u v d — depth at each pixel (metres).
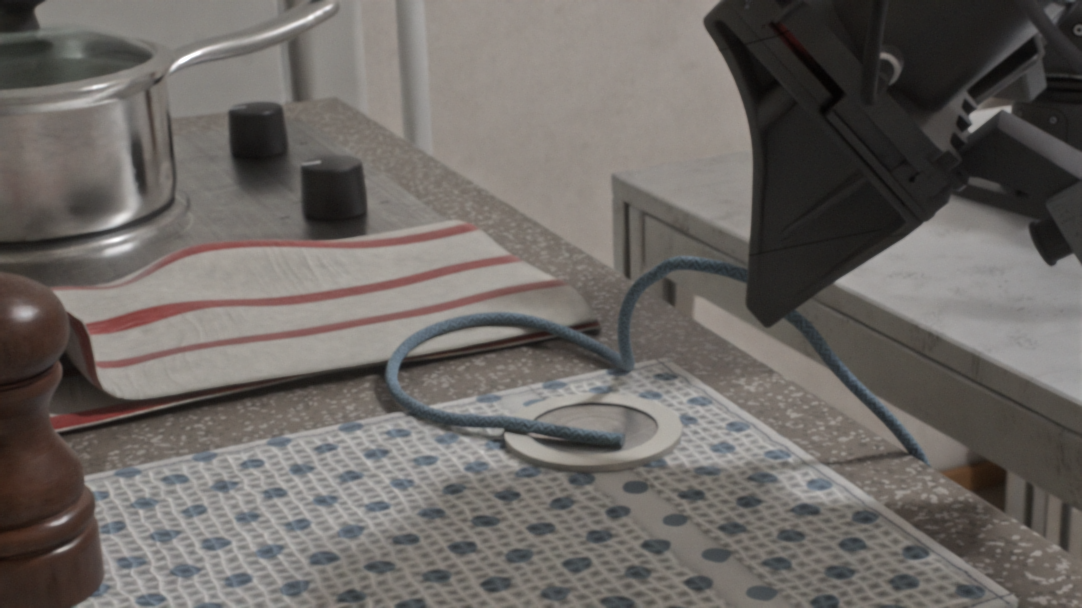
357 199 0.988
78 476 0.595
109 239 0.955
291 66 1.325
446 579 0.605
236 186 1.057
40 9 1.228
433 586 0.601
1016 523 0.635
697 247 1.105
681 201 1.121
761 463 0.683
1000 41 0.586
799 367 2.511
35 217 0.936
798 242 0.645
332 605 0.591
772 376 0.770
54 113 0.924
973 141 0.617
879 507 0.645
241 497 0.672
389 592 0.598
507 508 0.654
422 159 1.122
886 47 0.586
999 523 0.636
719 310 2.428
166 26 1.267
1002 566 0.606
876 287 0.960
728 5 0.600
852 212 0.633
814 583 0.595
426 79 1.398
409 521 0.647
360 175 0.989
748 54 0.622
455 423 0.720
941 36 0.583
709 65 2.312
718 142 2.351
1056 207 0.603
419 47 1.386
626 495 0.661
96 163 0.943
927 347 0.905
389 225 0.974
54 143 0.928
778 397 0.749
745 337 2.459
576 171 2.278
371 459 0.699
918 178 0.594
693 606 0.583
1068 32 1.005
